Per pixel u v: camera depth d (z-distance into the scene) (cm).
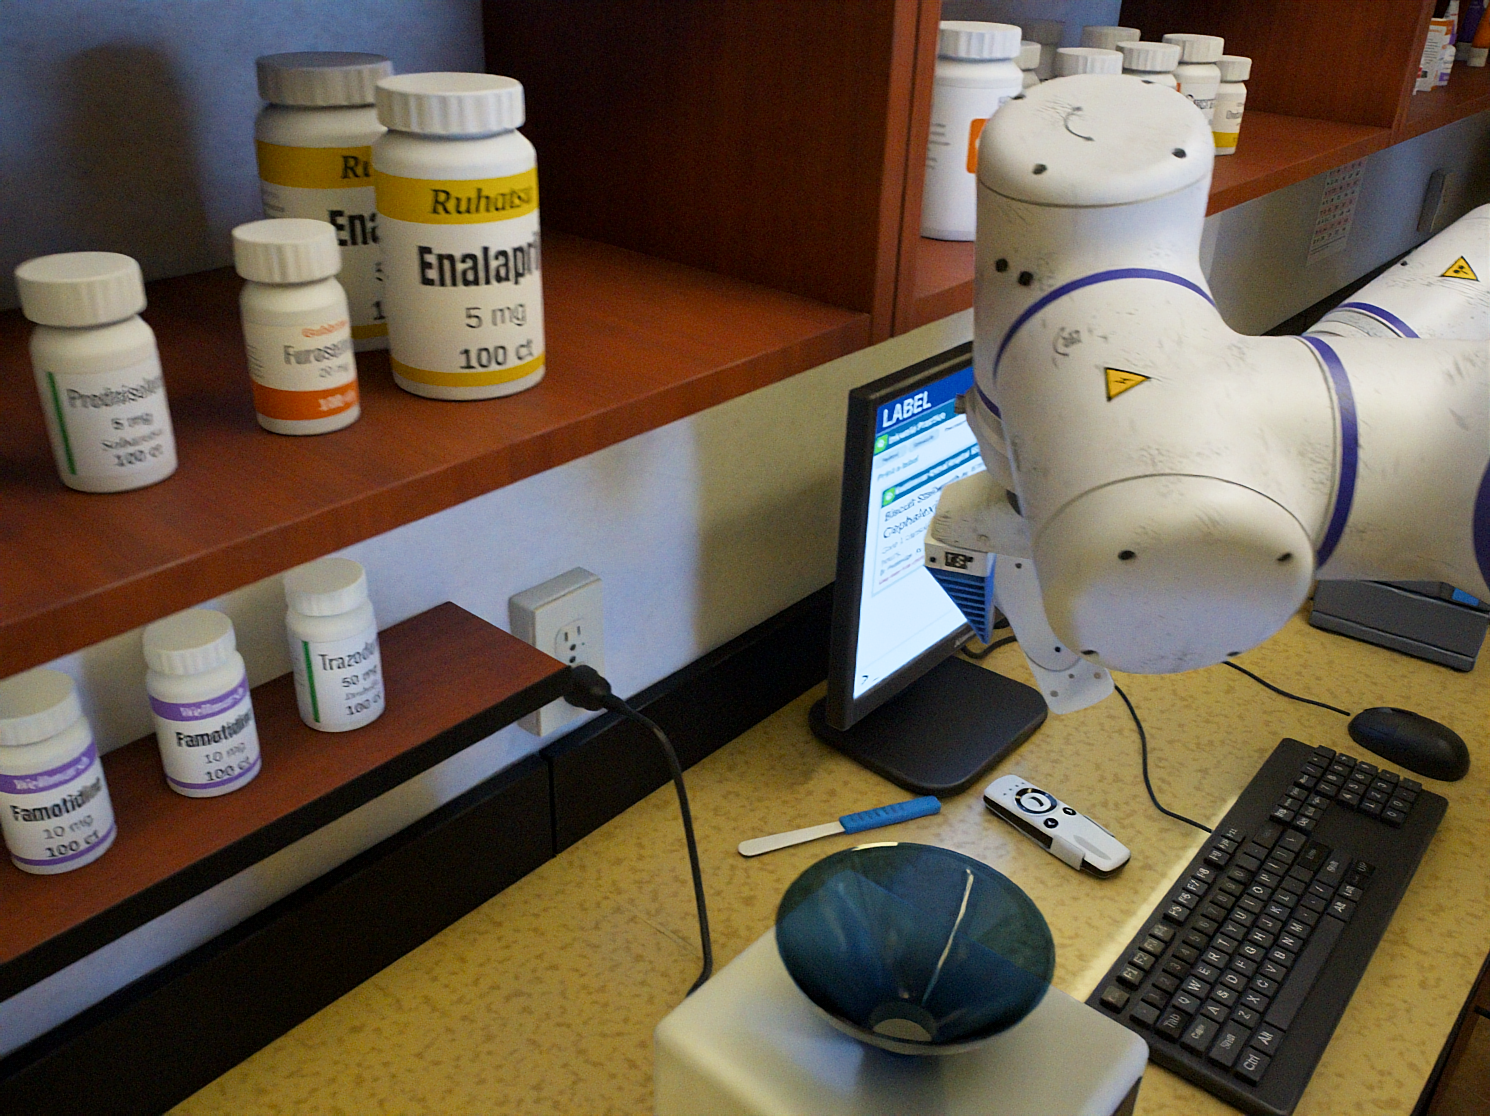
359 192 55.4
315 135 53.8
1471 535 46.2
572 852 109.3
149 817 70.6
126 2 62.1
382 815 94.6
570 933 101.0
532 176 51.9
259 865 87.4
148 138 64.9
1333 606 144.0
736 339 61.8
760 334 62.6
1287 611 48.3
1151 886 107.8
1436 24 146.0
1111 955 100.7
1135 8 135.9
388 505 46.3
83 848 66.5
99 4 61.2
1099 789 119.1
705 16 66.6
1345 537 49.9
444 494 48.2
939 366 101.3
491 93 49.0
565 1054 90.7
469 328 52.0
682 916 103.0
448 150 49.2
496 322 52.4
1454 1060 171.3
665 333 62.3
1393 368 49.9
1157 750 124.8
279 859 88.5
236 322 61.7
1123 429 47.9
